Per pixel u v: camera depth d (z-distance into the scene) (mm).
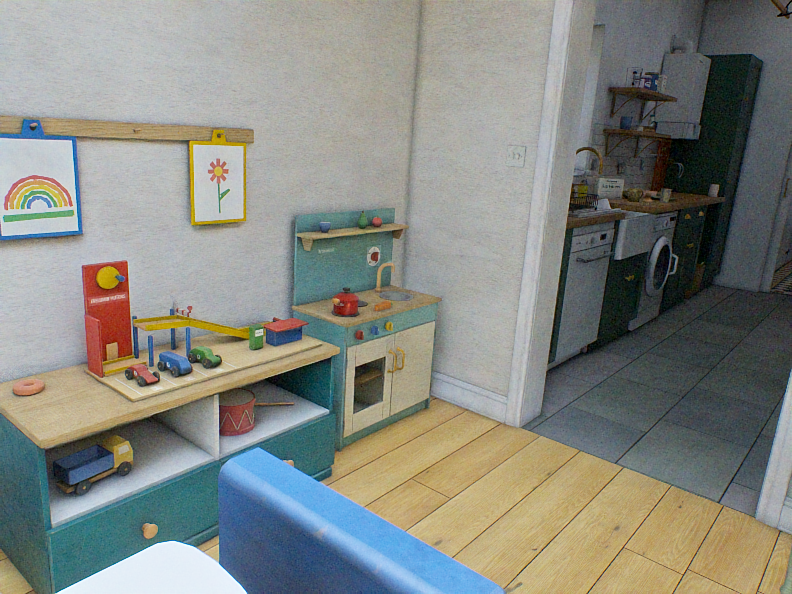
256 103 2252
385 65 2725
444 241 2952
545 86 2480
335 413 2295
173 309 2029
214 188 2163
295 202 2496
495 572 1878
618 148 4992
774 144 5724
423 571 134
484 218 2787
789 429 2114
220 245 2264
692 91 5241
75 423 1555
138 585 116
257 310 2466
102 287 1820
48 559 1574
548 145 2518
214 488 1919
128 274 2015
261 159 2322
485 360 2910
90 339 1805
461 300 2943
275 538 158
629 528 2138
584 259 3295
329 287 2691
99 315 1844
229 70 2138
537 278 2655
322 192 2599
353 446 2578
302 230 2498
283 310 2573
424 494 2264
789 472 2135
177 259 2141
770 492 2190
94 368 1820
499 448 2638
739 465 2622
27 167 1695
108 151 1880
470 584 131
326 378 2278
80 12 1737
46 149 1721
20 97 1669
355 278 2810
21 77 1661
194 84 2049
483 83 2680
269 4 2204
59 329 1882
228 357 2026
